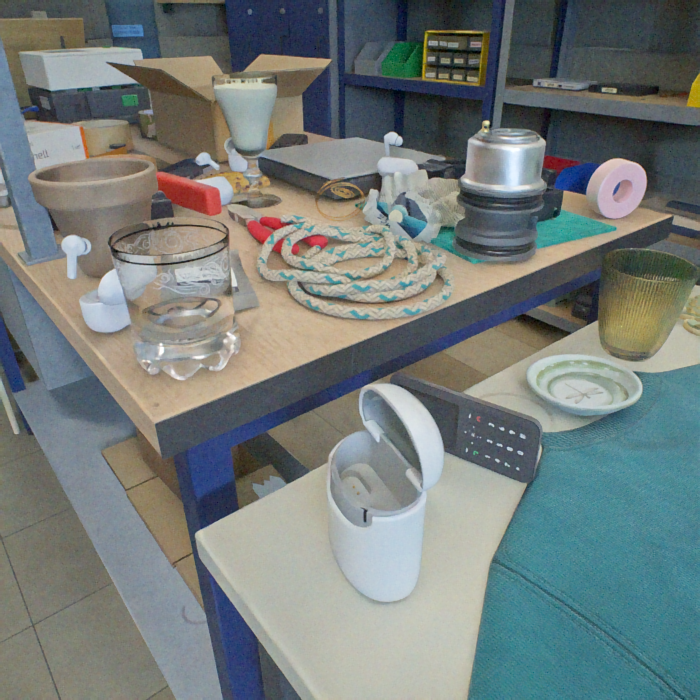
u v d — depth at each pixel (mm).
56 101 1266
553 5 2232
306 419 1834
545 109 2381
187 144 1090
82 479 1369
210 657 986
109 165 600
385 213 711
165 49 3677
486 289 550
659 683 300
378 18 2748
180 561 1139
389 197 736
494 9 1990
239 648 547
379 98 2931
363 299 519
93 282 568
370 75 2560
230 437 445
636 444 467
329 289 519
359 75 2608
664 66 2002
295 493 427
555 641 320
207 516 454
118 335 473
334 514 333
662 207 1920
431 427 301
